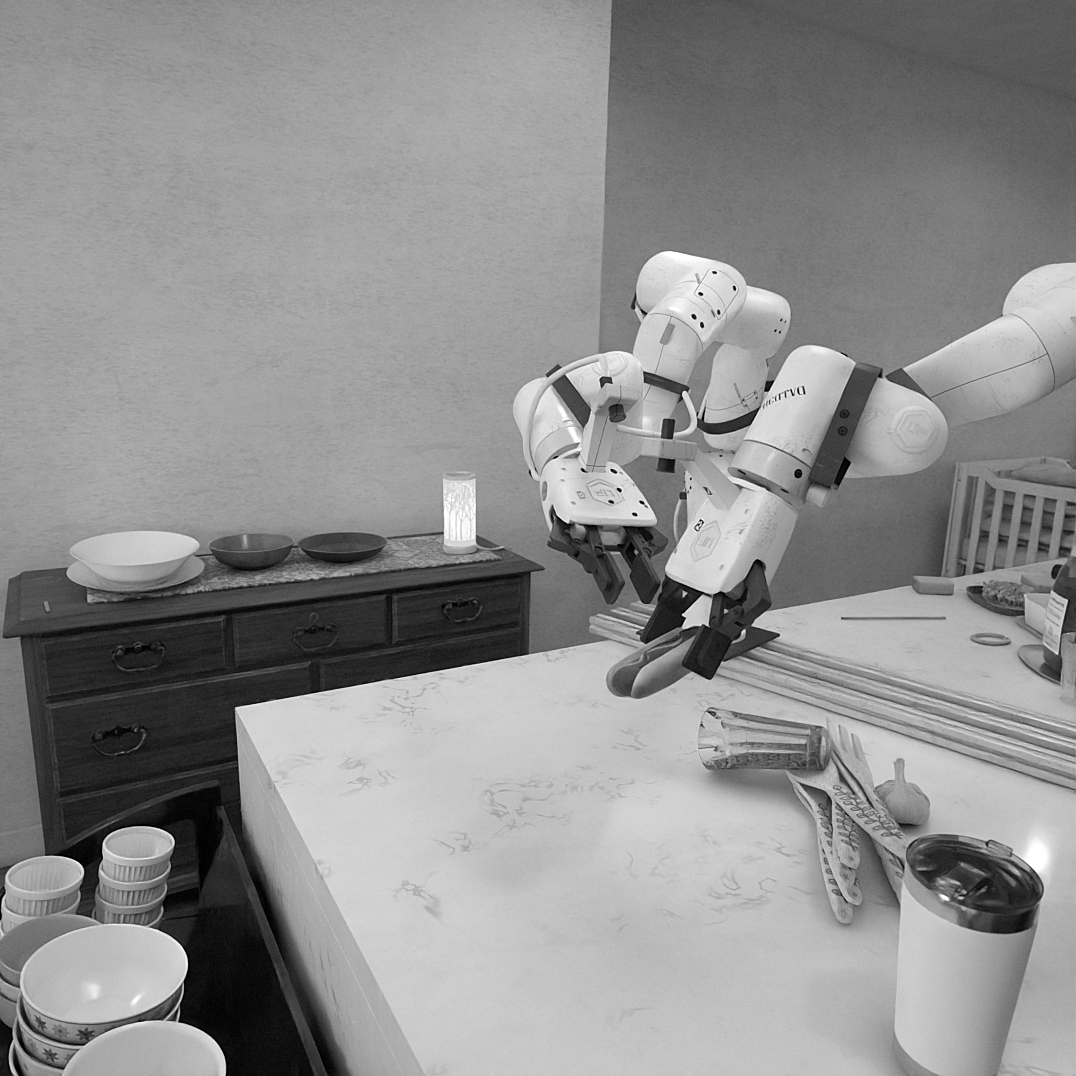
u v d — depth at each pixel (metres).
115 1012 0.933
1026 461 4.710
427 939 0.765
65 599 1.987
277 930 1.092
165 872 1.174
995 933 0.574
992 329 0.787
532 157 2.695
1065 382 0.787
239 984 1.054
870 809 0.860
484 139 2.606
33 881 1.145
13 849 2.343
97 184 2.134
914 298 4.176
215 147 2.248
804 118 3.609
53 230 2.108
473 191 2.622
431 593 2.303
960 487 4.446
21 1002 0.881
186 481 2.382
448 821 0.952
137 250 2.207
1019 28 3.503
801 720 1.233
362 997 0.758
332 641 2.168
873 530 4.381
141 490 2.329
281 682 2.145
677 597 0.814
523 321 2.797
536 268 2.781
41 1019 0.837
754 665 1.356
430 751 1.112
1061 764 1.061
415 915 0.796
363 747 1.118
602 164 2.823
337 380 2.534
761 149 3.530
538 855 0.894
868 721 1.228
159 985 0.961
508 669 1.395
